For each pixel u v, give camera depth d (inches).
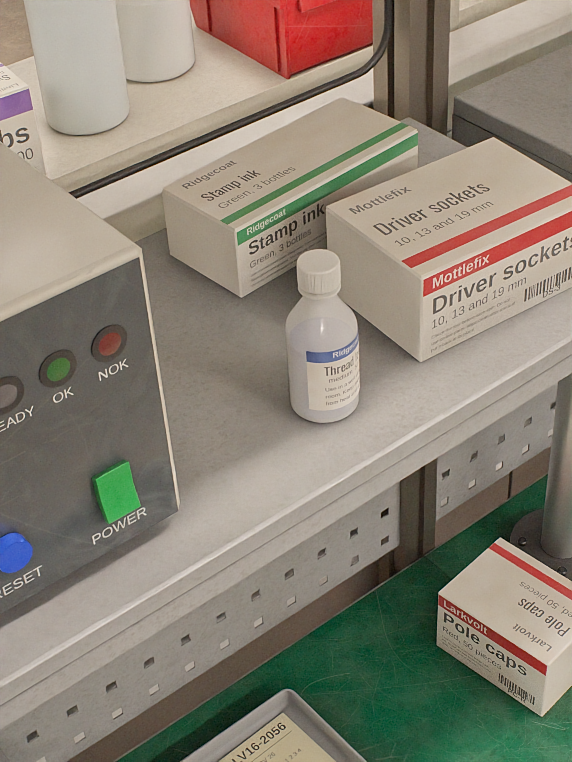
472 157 30.87
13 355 20.47
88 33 39.79
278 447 26.90
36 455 21.86
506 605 44.40
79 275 20.66
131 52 43.92
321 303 25.79
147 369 22.53
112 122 42.02
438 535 55.07
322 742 43.84
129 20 43.13
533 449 52.77
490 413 27.70
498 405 27.74
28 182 22.84
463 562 49.92
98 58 40.45
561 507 47.48
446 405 27.62
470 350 29.00
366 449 26.70
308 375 26.50
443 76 37.69
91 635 22.84
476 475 50.88
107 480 23.03
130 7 42.80
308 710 44.14
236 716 45.03
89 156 41.02
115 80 41.38
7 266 20.85
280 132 33.09
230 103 43.22
